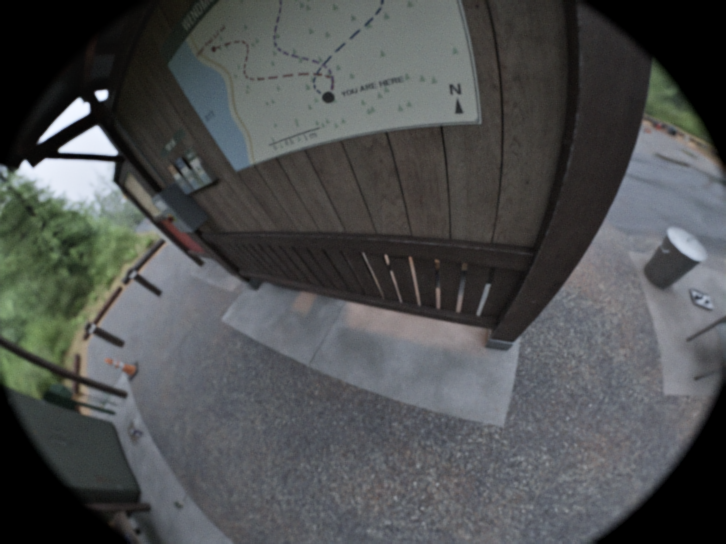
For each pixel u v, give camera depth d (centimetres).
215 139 62.5
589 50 9.7
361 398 118.3
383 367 128.5
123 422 132.0
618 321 89.0
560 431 67.6
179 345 195.6
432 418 98.8
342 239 86.5
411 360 126.6
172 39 24.4
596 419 61.7
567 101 21.3
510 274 68.7
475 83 27.3
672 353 54.2
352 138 49.6
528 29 13.6
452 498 63.2
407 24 20.6
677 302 67.9
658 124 272.7
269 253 134.3
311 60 32.0
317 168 62.8
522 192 43.4
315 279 140.6
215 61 33.4
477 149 40.0
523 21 12.6
